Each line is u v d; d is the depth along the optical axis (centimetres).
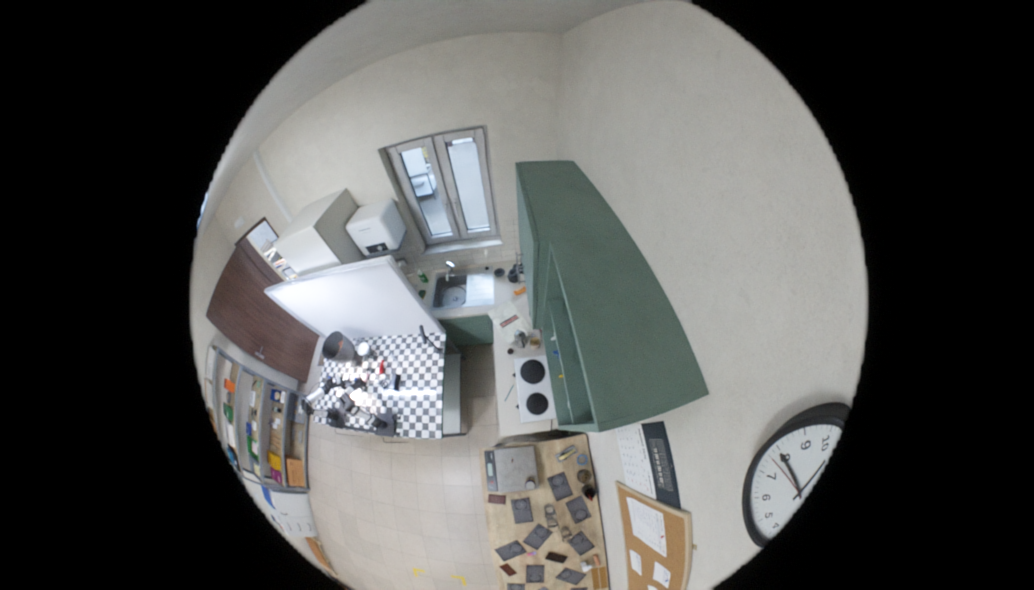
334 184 110.1
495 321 174.9
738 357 27.3
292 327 199.4
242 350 106.0
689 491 33.3
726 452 26.0
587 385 37.9
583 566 68.3
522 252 120.3
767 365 20.7
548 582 63.9
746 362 25.4
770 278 20.2
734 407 26.8
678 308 44.8
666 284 48.6
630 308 46.7
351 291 122.1
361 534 105.8
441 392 155.5
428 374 163.6
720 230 29.3
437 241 191.7
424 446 186.6
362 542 98.0
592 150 76.3
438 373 164.4
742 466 20.6
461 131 114.4
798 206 12.2
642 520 49.6
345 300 129.0
